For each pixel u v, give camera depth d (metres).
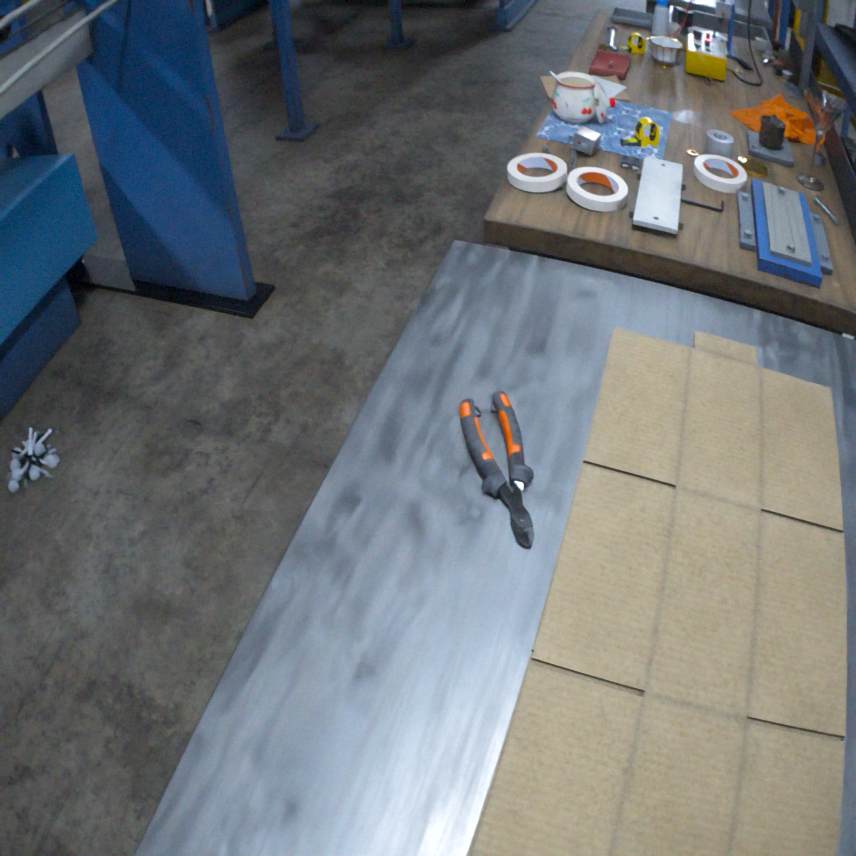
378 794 0.562
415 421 0.857
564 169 1.183
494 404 0.837
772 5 3.055
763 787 0.507
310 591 0.706
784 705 0.554
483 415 0.857
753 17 2.283
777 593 0.634
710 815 0.500
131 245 2.611
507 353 0.929
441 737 0.595
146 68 2.025
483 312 0.991
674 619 0.631
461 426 0.847
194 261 2.524
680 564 0.671
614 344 0.898
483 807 0.534
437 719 0.607
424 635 0.666
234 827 0.542
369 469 0.811
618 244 1.058
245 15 5.857
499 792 0.538
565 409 0.854
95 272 2.839
